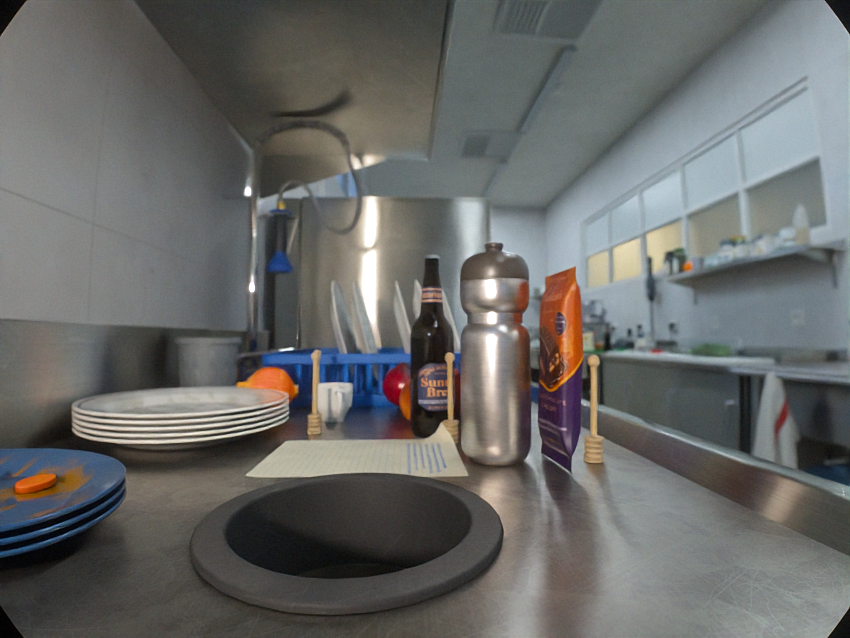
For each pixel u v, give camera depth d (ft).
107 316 2.118
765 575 0.677
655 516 0.983
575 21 8.381
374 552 1.233
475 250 4.811
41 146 1.607
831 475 4.840
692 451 1.265
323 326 4.697
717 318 9.386
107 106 2.032
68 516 0.773
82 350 1.792
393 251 4.766
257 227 3.478
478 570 0.760
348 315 3.867
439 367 1.820
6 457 1.026
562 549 0.846
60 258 1.770
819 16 5.864
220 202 3.553
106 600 0.618
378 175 17.369
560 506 1.075
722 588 0.658
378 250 4.759
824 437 4.675
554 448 1.468
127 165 2.250
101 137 2.008
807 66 6.492
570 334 1.370
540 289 19.696
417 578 0.709
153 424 1.442
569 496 1.143
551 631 0.590
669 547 0.824
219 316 3.562
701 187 10.119
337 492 1.228
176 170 2.802
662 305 11.706
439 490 1.148
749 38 7.852
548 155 15.411
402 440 1.791
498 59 9.880
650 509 1.027
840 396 4.477
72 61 1.726
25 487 0.873
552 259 20.670
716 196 9.475
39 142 1.592
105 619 0.568
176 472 1.322
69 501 0.845
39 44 1.487
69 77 1.724
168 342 2.556
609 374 10.060
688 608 0.615
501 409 1.405
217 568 0.721
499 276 1.422
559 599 0.672
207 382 2.466
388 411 2.508
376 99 3.276
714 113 9.245
